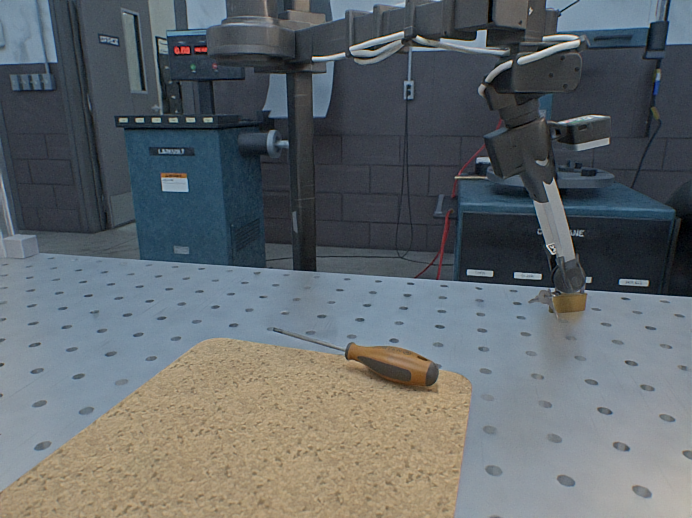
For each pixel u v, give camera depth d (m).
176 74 2.926
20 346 0.572
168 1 5.245
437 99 3.239
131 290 0.748
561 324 0.622
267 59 0.735
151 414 0.436
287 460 0.378
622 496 0.346
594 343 0.572
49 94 3.844
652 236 1.991
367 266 3.235
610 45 2.555
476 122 3.227
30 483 0.356
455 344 0.572
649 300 0.697
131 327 0.621
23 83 3.816
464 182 2.687
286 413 0.437
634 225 1.994
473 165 3.304
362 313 0.659
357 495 0.344
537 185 0.585
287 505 0.335
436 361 0.534
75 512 0.330
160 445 0.396
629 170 3.112
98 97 3.995
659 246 1.996
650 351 0.552
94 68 3.931
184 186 2.602
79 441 0.401
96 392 0.478
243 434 0.409
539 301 0.669
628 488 0.354
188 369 0.512
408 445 0.395
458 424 0.420
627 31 2.513
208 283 0.776
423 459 0.379
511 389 0.480
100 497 0.343
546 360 0.534
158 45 5.115
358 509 0.332
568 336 0.591
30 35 3.738
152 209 2.684
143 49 4.522
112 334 0.602
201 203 2.610
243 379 0.492
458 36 0.535
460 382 0.485
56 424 0.430
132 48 4.719
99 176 4.386
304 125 0.911
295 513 0.329
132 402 0.454
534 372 0.510
